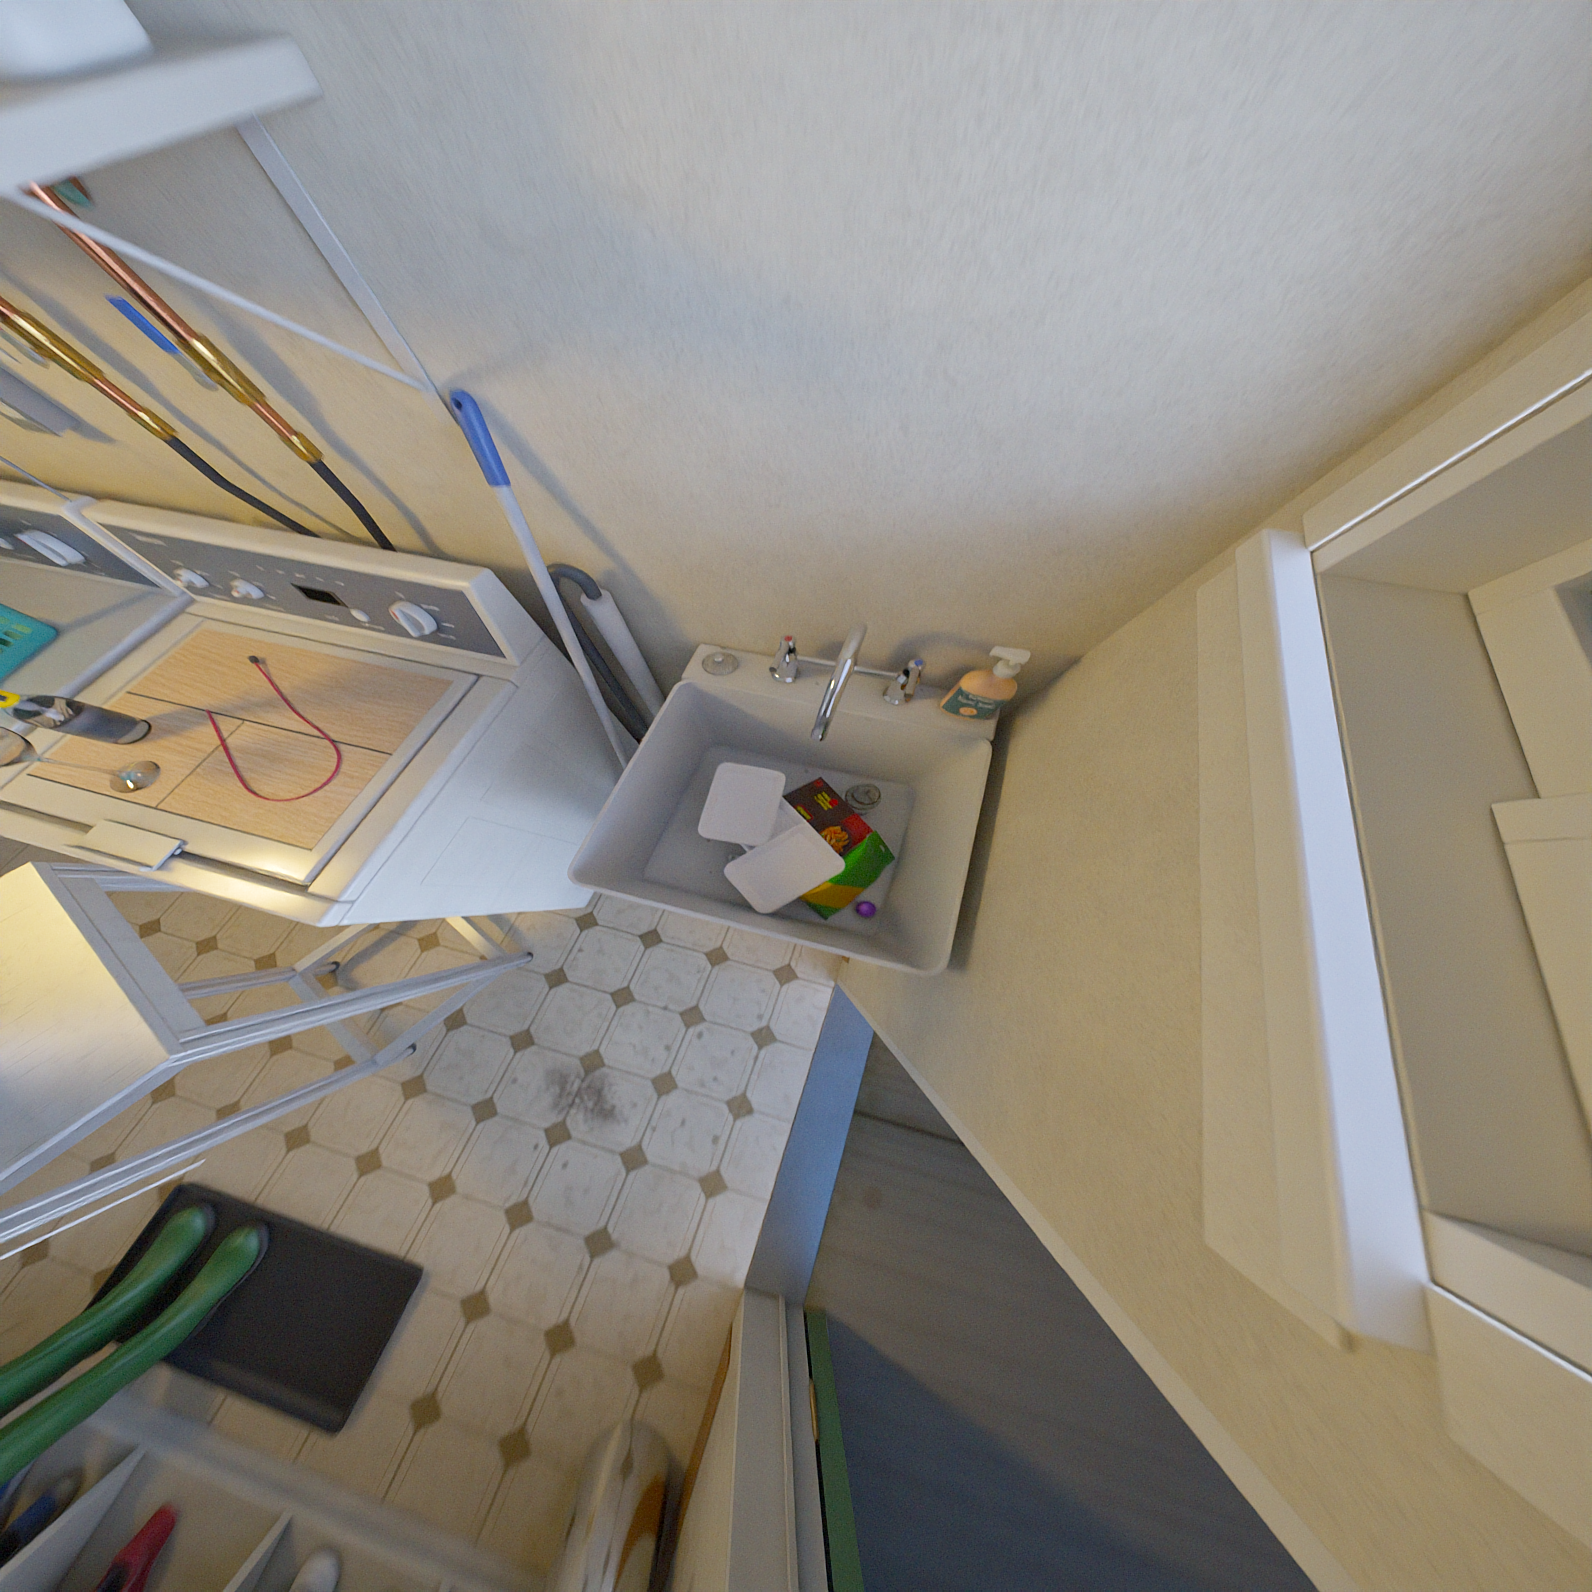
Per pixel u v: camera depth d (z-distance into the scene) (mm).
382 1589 831
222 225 368
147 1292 1013
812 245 298
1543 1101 193
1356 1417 176
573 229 319
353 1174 1153
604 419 452
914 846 880
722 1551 655
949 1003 617
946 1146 1169
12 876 622
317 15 256
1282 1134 203
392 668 736
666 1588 814
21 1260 1087
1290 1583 878
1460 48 193
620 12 232
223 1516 868
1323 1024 206
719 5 224
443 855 727
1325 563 324
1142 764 428
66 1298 1059
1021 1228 1100
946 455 407
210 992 1052
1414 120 210
